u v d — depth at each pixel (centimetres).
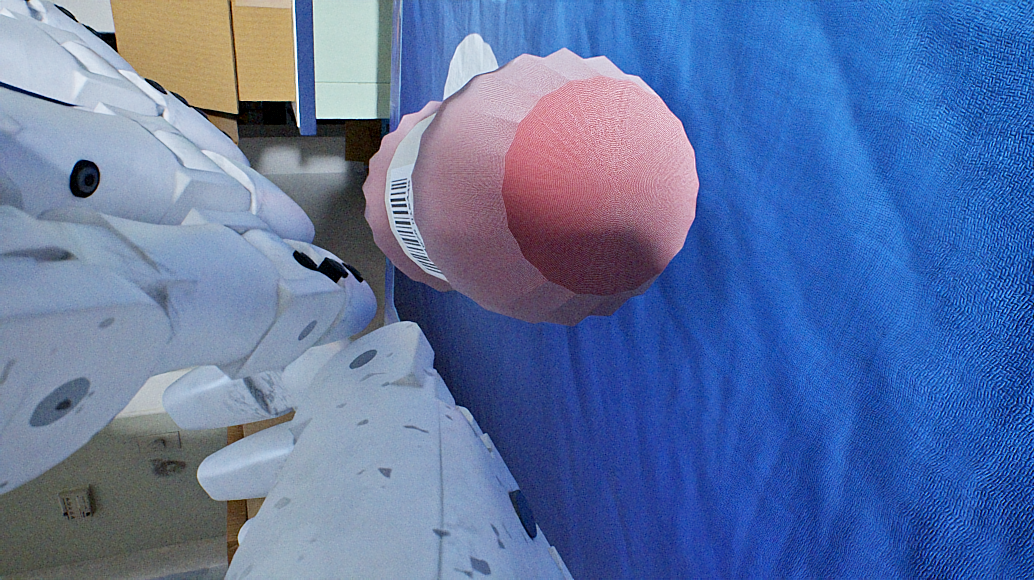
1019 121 14.2
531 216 19.7
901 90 16.6
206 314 6.2
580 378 34.0
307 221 12.3
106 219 5.7
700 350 24.8
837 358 19.0
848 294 18.5
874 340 17.8
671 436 27.0
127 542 244.2
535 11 35.4
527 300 21.7
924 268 16.4
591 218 19.9
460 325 52.8
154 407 217.5
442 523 6.2
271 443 14.2
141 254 5.6
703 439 25.0
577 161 19.6
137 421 220.6
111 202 7.5
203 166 9.0
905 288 16.9
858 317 18.3
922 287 16.5
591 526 34.3
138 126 8.3
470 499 6.7
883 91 17.0
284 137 341.6
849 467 18.9
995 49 14.5
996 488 15.2
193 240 6.7
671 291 26.2
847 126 18.1
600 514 33.2
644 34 26.5
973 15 14.8
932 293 16.3
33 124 6.5
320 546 5.9
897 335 17.2
